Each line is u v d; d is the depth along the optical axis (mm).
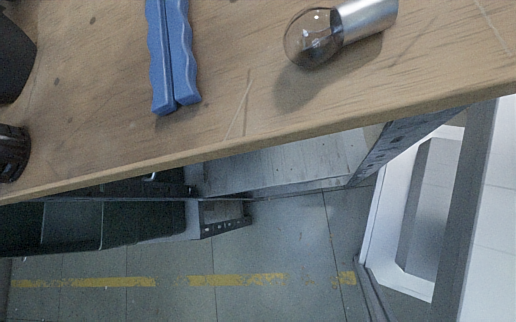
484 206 177
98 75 158
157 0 134
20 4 224
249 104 111
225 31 124
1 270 1497
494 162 180
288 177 479
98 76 158
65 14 189
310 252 882
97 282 1242
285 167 485
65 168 153
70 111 162
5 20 182
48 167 160
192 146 118
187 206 651
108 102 149
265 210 976
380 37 94
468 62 81
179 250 1094
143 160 129
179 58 119
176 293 1059
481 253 173
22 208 817
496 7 81
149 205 529
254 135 107
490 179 179
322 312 832
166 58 126
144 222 507
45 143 167
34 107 181
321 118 97
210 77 122
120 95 146
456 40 84
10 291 1500
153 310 1087
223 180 534
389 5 80
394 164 700
